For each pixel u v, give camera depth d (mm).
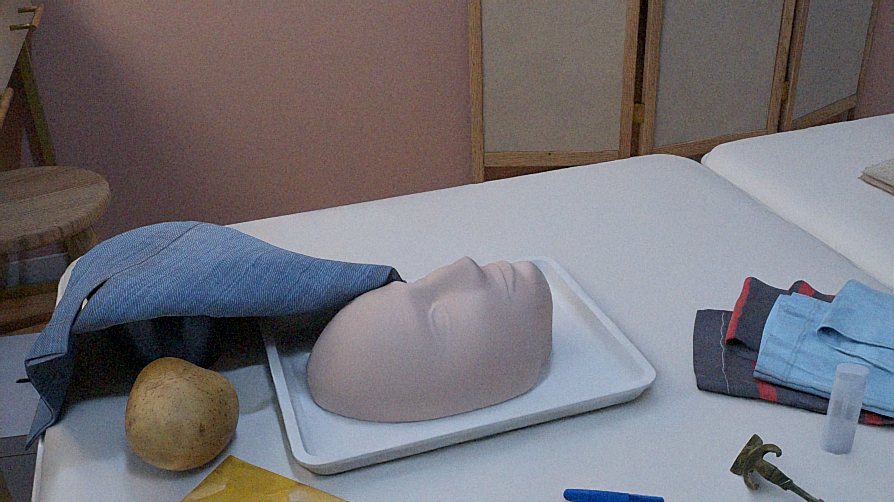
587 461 604
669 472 591
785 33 2219
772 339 682
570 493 567
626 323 751
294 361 716
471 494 580
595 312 729
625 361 685
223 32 1984
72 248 2044
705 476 587
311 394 677
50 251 2079
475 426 609
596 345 719
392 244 893
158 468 614
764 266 828
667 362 700
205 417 593
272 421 653
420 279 710
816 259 839
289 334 751
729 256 847
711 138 2292
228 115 2070
